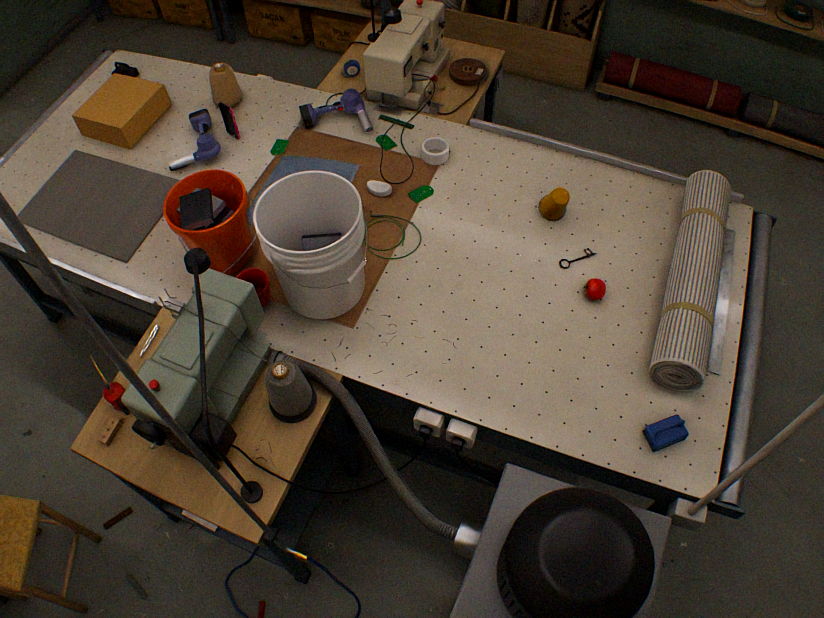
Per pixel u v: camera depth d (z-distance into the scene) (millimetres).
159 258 2158
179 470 1736
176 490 1703
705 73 3651
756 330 1943
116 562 2333
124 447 1774
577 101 3767
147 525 2421
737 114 3603
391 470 1807
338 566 2334
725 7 2997
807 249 3116
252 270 2002
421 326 1984
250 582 2300
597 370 1884
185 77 2726
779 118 3411
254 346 1899
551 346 1934
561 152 2395
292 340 1966
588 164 2358
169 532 2406
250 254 2125
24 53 4103
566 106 3741
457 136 2453
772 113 3417
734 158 3490
